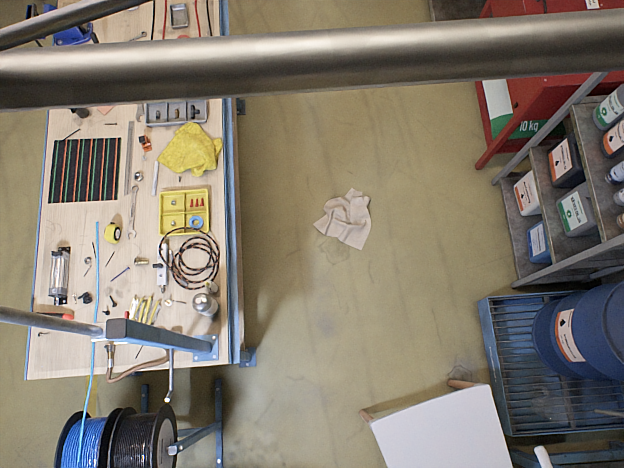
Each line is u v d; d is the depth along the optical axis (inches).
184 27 79.96
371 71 6.50
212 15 80.97
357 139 112.80
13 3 123.58
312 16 122.25
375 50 6.39
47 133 75.33
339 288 103.16
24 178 110.41
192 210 71.39
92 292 68.21
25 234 106.76
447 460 76.57
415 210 107.93
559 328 82.60
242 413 96.34
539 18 6.54
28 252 105.63
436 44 6.40
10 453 94.57
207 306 61.35
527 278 95.33
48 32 5.71
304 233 106.56
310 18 122.09
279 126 113.81
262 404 96.79
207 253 69.51
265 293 102.93
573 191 81.30
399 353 99.41
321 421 95.87
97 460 59.72
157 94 6.56
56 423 96.01
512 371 96.24
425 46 6.40
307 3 123.33
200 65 6.36
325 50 6.37
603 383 95.57
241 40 6.44
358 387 97.61
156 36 79.87
